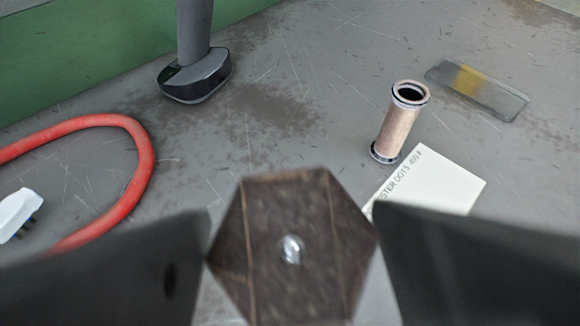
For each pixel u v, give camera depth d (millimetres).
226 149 382
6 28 339
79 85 430
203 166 367
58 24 370
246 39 521
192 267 98
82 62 414
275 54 498
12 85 375
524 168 374
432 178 361
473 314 53
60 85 413
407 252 84
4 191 342
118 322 57
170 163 368
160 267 76
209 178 357
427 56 502
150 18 442
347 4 596
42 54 377
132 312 62
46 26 363
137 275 65
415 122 415
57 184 349
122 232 74
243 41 518
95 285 51
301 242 106
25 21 347
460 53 509
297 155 379
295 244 105
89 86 440
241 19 557
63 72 406
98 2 385
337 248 107
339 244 107
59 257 52
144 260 68
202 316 272
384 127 338
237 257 107
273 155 378
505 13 587
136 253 65
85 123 388
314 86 454
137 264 65
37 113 412
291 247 106
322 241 107
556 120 422
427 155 381
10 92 378
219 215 330
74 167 363
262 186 110
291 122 411
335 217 109
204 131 399
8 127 397
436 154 382
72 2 366
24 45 359
